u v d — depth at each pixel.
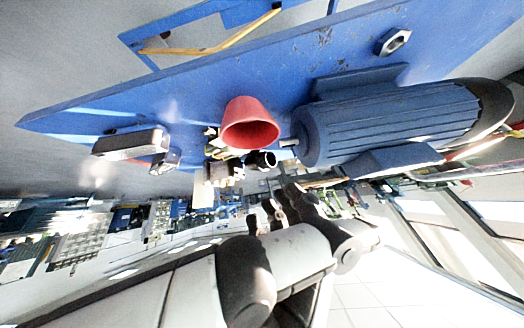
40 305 3.406
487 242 1.626
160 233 4.168
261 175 3.679
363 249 0.061
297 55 0.173
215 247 0.052
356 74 0.204
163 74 0.182
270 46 0.159
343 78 0.207
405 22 0.156
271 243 0.053
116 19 0.503
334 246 0.054
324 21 0.156
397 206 2.629
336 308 1.979
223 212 3.932
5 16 0.458
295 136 0.239
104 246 4.832
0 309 2.970
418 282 2.231
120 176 2.106
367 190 3.640
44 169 1.523
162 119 0.248
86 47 0.567
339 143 0.174
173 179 2.731
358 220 0.079
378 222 3.691
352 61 0.193
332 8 0.447
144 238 3.820
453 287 2.025
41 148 1.159
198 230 9.122
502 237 1.548
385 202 3.109
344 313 1.878
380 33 0.163
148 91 0.190
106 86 0.735
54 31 0.509
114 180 2.245
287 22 0.588
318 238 0.057
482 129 0.177
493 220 1.592
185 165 0.492
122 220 5.118
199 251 0.051
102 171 1.819
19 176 1.595
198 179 0.518
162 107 0.221
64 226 2.229
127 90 0.184
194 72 0.174
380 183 2.891
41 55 0.570
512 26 0.756
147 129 0.234
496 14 0.162
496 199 1.518
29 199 2.069
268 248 0.051
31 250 2.201
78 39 0.540
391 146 0.180
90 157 1.424
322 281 0.062
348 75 0.203
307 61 0.183
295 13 0.563
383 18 0.149
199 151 0.398
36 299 3.381
